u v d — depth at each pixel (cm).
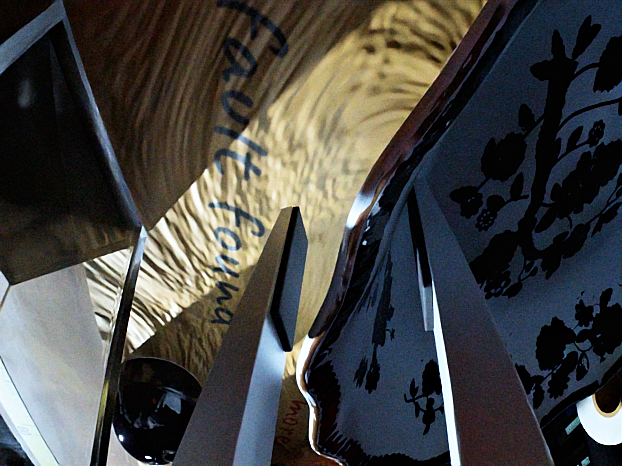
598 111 10.8
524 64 9.4
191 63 8.6
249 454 5.5
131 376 14.1
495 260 14.3
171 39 8.1
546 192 12.6
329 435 10.7
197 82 8.9
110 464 20.6
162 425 14.0
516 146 11.1
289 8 8.4
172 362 15.3
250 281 7.9
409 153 5.4
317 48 9.1
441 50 9.7
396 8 8.8
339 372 9.2
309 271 13.7
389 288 12.2
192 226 11.5
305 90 9.7
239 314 7.2
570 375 15.9
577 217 13.9
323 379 8.8
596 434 24.2
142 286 12.5
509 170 11.6
